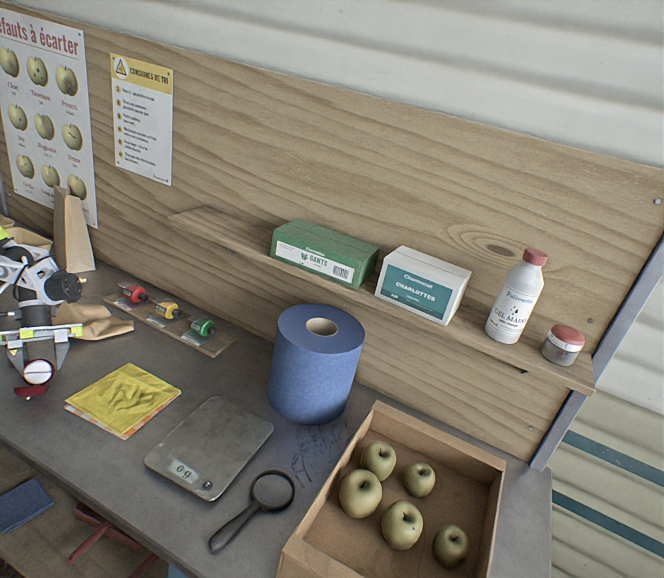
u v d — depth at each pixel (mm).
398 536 732
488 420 1019
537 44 793
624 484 1023
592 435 1013
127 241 1338
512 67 819
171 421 914
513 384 960
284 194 1039
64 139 1293
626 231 765
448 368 1016
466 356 985
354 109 895
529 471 993
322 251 898
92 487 755
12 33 1228
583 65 773
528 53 802
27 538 1270
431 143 854
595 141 805
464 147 831
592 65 768
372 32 903
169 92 1073
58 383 942
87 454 808
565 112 811
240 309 1234
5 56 1273
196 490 769
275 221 1077
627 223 760
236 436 892
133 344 1102
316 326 1013
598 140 802
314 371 908
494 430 1022
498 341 831
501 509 885
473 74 859
